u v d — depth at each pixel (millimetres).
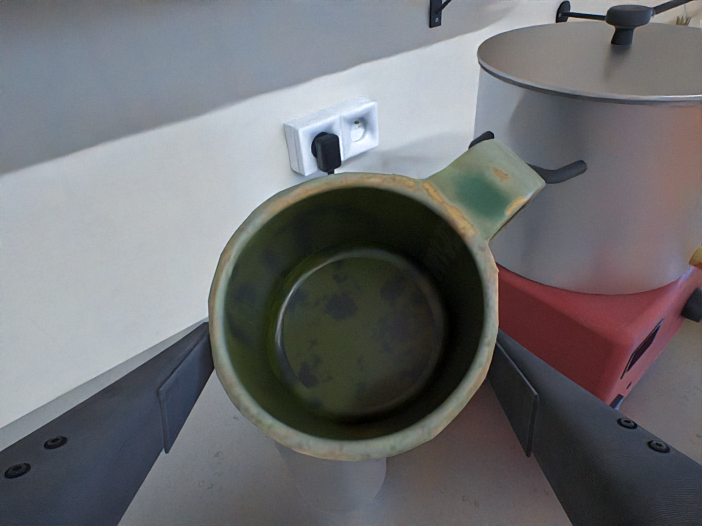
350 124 623
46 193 453
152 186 520
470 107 839
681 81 296
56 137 437
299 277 197
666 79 300
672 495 71
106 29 425
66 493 72
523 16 823
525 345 441
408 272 196
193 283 614
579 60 340
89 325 544
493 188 142
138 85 464
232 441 491
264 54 537
